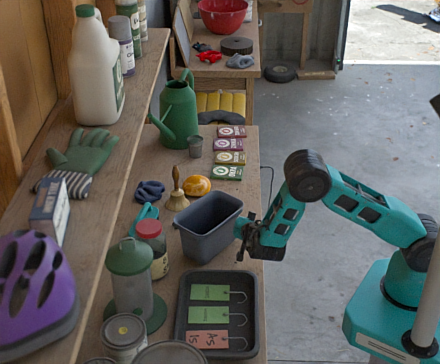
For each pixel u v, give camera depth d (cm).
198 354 127.4
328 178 134.7
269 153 394.1
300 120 431.5
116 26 162.2
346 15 477.7
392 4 648.3
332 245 316.9
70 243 110.5
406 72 500.4
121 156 135.6
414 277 153.0
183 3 321.8
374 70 504.0
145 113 154.0
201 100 387.7
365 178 369.3
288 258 308.5
